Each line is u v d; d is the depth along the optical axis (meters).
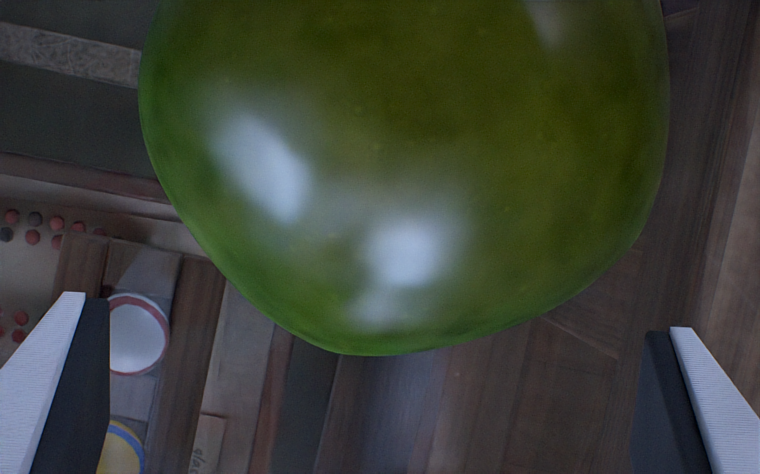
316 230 0.158
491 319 0.168
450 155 0.152
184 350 0.477
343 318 0.165
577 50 0.154
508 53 0.151
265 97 0.155
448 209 0.155
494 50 0.151
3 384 0.128
